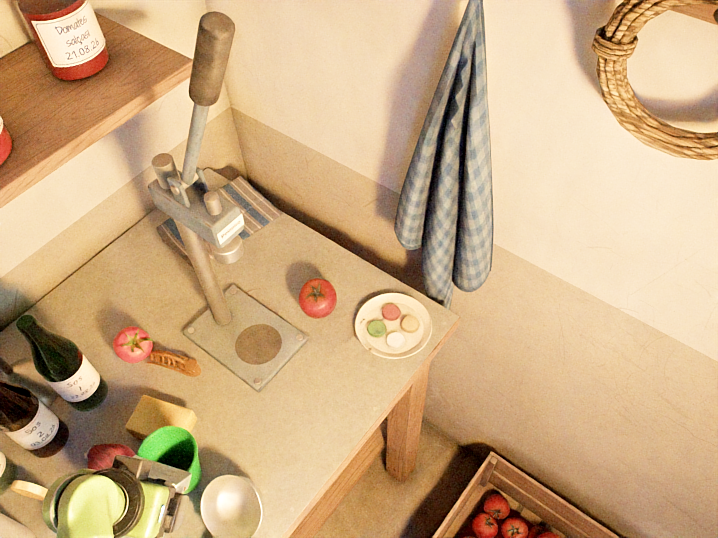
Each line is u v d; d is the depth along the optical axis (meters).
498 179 0.936
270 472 0.929
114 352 1.070
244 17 1.070
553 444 1.387
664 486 1.206
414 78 0.908
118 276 1.171
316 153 1.215
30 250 1.081
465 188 0.869
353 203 1.251
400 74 0.921
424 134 0.837
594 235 0.885
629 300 0.927
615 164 0.781
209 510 0.878
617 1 0.641
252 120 1.287
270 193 1.459
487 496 1.649
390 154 1.066
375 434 1.575
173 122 1.202
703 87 0.643
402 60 0.899
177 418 0.953
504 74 0.799
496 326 1.214
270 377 1.014
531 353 1.197
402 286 1.122
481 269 0.990
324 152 1.194
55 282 1.164
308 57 1.032
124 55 0.853
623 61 0.620
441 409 1.663
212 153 1.338
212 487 0.878
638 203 0.798
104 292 1.150
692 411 1.002
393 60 0.911
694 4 0.580
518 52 0.763
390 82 0.946
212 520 0.875
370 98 1.001
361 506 1.661
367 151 1.103
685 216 0.764
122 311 1.122
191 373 1.026
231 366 1.029
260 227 1.221
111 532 0.532
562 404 1.249
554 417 1.304
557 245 0.949
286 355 1.036
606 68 0.625
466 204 0.884
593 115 0.754
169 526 0.656
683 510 1.219
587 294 0.979
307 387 1.011
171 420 0.951
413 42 0.862
